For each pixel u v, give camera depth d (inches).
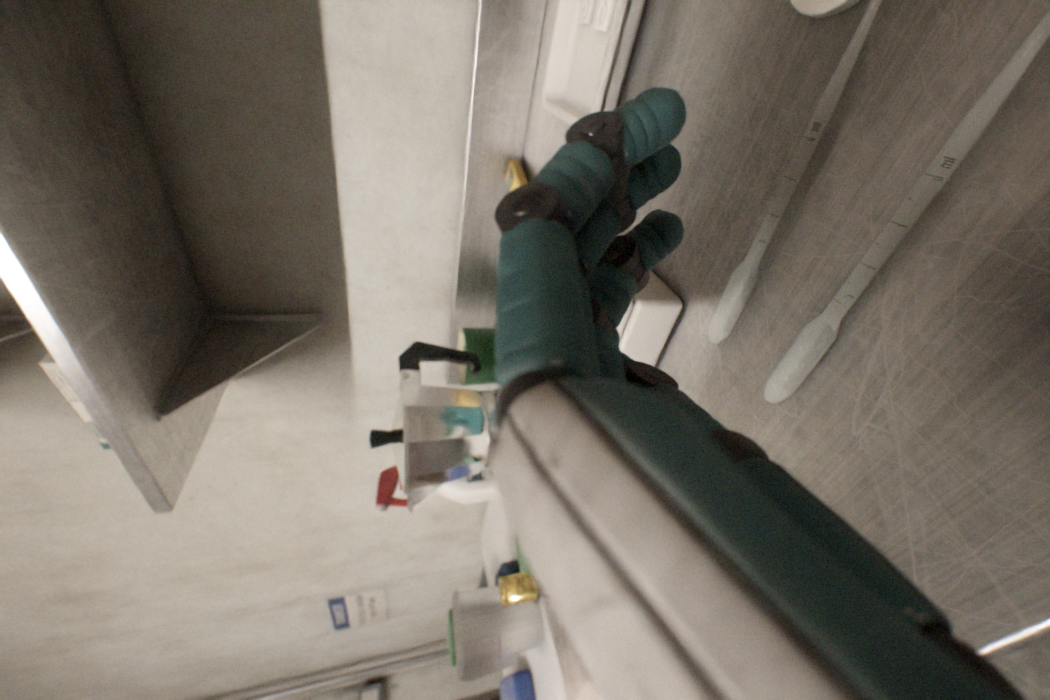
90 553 32.97
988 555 4.91
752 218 8.08
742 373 8.36
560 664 18.11
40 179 12.41
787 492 3.07
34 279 12.17
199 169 19.32
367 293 25.48
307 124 19.36
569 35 15.30
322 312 25.46
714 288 9.06
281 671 56.91
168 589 38.62
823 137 6.72
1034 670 28.04
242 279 22.95
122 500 30.47
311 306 25.03
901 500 5.75
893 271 5.81
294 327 24.54
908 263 5.64
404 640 61.88
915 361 5.57
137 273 17.02
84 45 14.26
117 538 32.75
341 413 30.93
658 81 10.87
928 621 2.25
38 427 25.15
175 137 18.37
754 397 8.09
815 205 6.87
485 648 24.40
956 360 5.17
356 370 28.86
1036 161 4.50
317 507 37.02
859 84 6.19
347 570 45.09
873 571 2.47
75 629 38.60
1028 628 4.61
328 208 21.87
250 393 27.70
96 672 44.26
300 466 33.24
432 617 59.34
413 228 23.75
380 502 27.38
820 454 6.84
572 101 15.56
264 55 17.48
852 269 6.33
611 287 4.79
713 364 9.12
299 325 24.77
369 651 60.89
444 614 59.84
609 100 12.43
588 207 3.65
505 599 15.51
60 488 28.34
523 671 28.39
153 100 17.42
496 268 26.19
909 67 5.59
